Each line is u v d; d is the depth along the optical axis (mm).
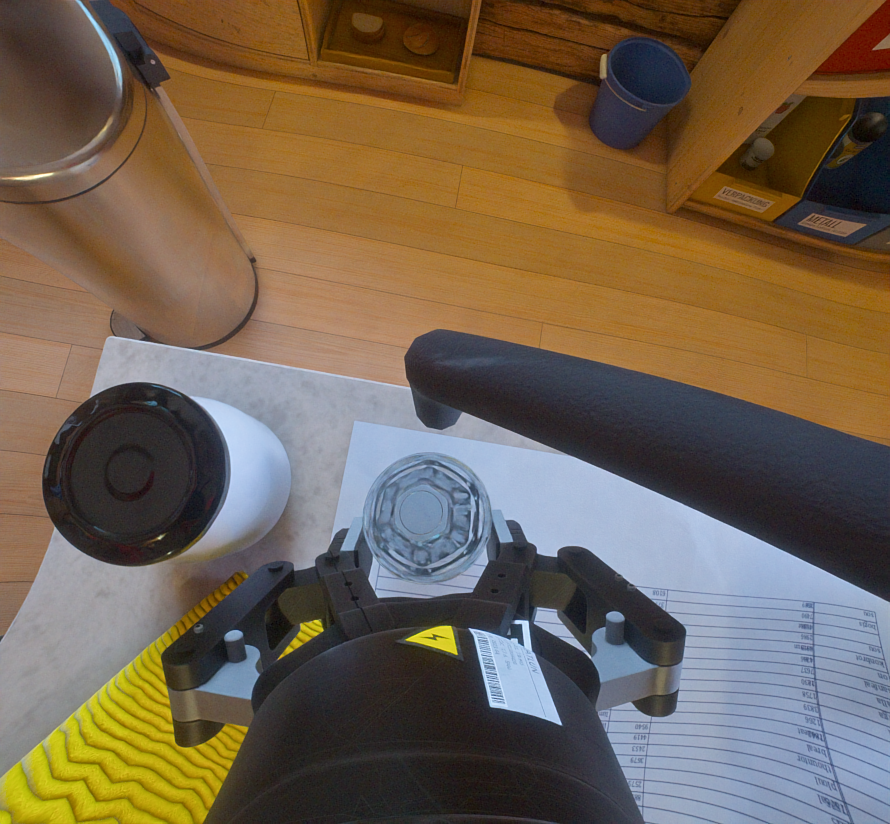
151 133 615
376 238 1252
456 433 262
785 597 270
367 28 1199
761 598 268
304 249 1222
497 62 1402
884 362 1403
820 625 270
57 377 1088
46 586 223
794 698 261
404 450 256
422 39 1204
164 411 155
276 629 162
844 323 1408
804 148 1243
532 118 1380
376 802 53
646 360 1292
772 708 258
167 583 231
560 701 79
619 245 1342
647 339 1303
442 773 57
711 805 245
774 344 1357
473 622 119
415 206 1282
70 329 1111
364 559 194
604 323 1295
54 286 1123
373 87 1319
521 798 55
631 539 264
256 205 1225
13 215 580
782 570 273
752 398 1316
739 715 255
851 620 273
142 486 150
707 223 1397
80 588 224
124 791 197
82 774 194
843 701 264
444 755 60
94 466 150
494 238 1296
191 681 115
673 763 246
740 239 1404
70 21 570
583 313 1292
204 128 1245
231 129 1254
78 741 195
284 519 243
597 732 80
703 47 1280
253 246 1206
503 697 73
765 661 262
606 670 121
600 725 85
